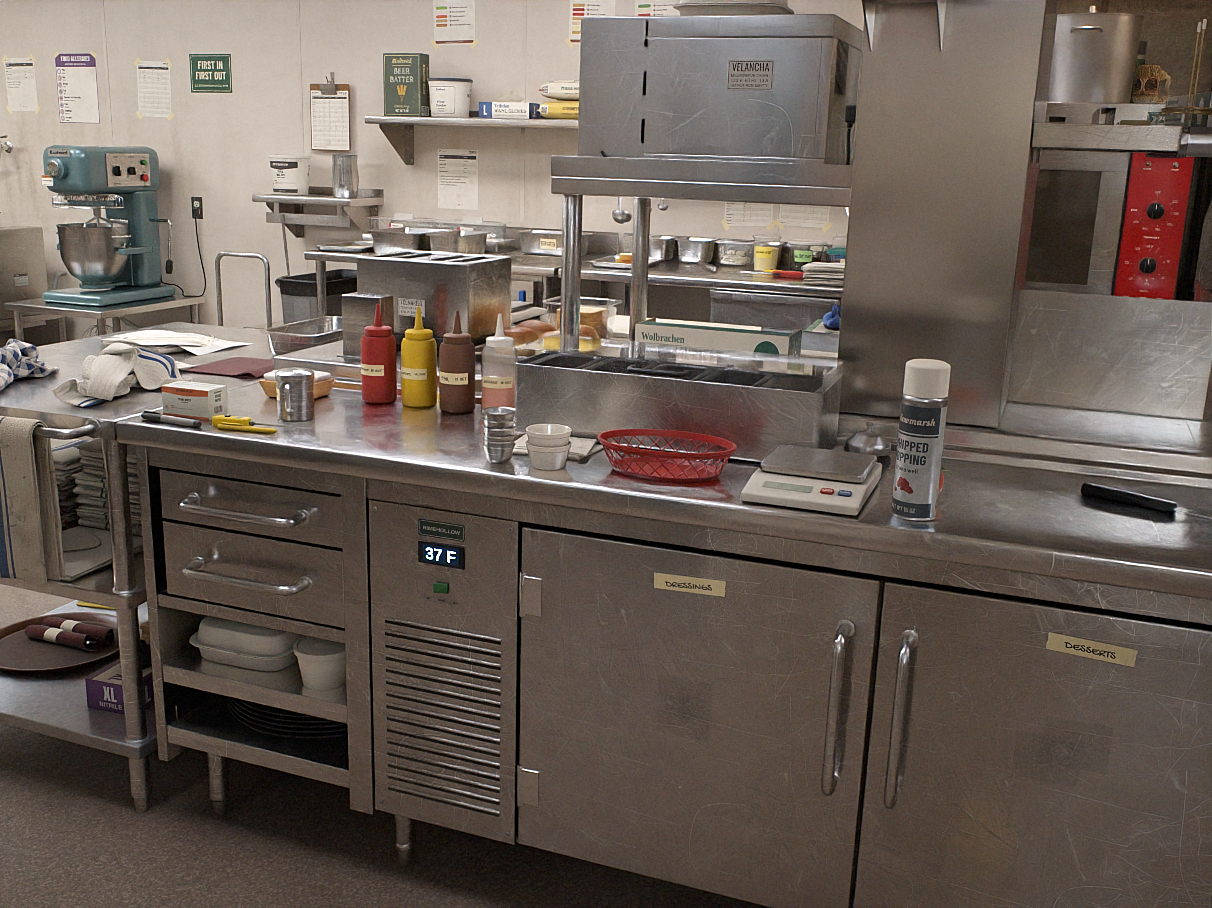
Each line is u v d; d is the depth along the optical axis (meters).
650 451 1.920
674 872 2.043
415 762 2.200
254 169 6.118
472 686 2.109
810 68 2.237
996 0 2.002
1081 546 1.680
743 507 1.824
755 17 2.253
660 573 1.924
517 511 2.004
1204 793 1.687
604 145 2.419
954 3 2.027
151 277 6.264
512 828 2.152
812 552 1.828
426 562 2.087
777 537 1.815
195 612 2.319
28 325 6.556
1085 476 2.053
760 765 1.936
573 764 2.069
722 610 1.899
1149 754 1.703
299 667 2.388
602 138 2.417
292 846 2.418
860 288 2.194
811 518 1.786
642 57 2.350
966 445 2.157
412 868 2.357
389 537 2.107
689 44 2.310
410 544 2.094
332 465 2.086
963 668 1.775
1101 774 1.735
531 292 4.880
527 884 2.317
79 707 2.612
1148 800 1.718
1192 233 4.519
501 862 2.385
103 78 6.339
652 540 1.924
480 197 5.686
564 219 2.439
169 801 2.568
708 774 1.975
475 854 2.410
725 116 2.316
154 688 2.401
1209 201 4.287
